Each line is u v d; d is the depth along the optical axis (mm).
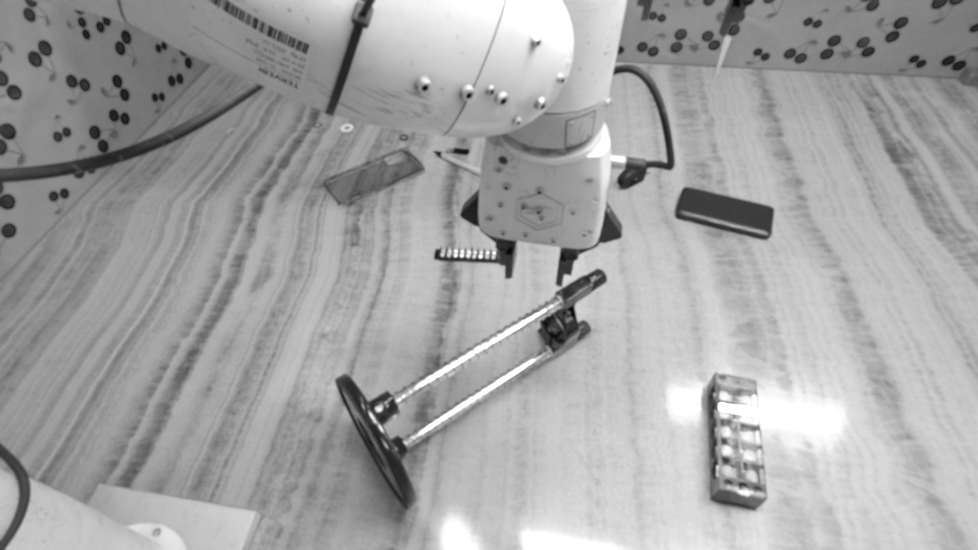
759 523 550
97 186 946
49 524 374
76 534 399
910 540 535
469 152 969
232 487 592
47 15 834
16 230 820
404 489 486
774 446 602
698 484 578
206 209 896
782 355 678
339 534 557
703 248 802
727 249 799
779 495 568
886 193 867
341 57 191
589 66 313
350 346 708
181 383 680
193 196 920
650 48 1133
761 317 717
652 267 781
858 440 603
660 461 595
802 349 683
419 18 190
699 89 1086
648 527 551
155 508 564
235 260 818
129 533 474
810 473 581
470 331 718
